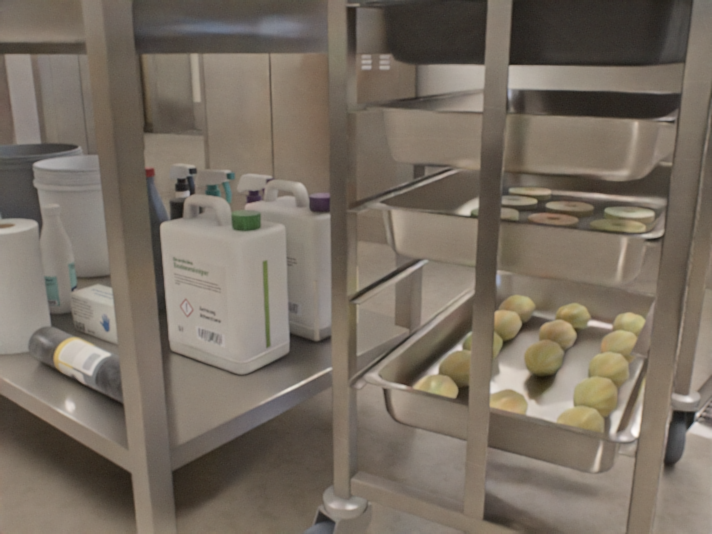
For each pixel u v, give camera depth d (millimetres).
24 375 1178
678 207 638
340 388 878
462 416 840
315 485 1218
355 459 918
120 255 851
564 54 688
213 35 937
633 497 728
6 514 1141
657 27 646
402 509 879
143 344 888
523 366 1064
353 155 804
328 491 943
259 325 1179
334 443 905
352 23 762
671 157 2141
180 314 1226
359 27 1160
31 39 1014
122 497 1185
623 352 1041
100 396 1105
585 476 1243
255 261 1145
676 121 622
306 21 1065
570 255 730
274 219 1306
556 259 740
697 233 1125
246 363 1171
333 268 838
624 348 1042
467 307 1167
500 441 827
